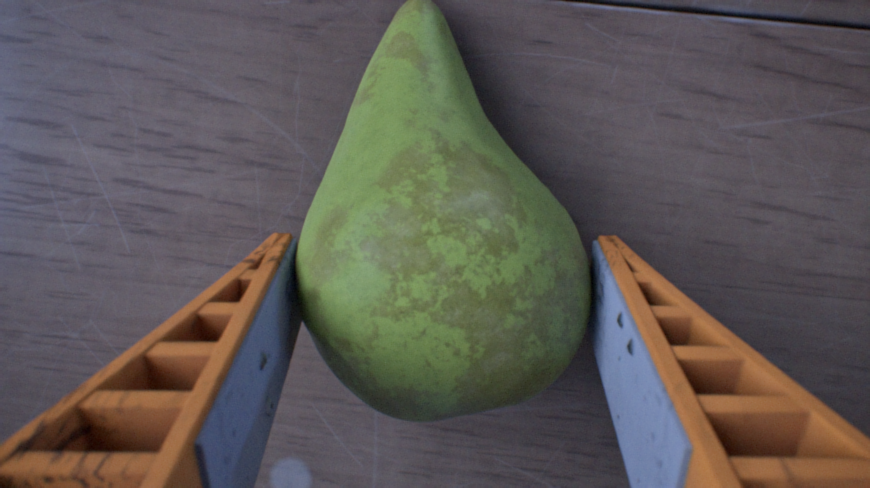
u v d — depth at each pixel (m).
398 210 0.130
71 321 0.185
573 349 0.142
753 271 0.182
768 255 0.182
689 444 0.093
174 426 0.093
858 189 0.181
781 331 0.183
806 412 0.098
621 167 0.181
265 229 0.183
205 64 0.182
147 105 0.182
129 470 0.086
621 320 0.125
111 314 0.185
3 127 0.183
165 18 0.181
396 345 0.128
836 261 0.182
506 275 0.128
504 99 0.181
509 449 0.185
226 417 0.103
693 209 0.182
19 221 0.184
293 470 0.186
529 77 0.181
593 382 0.184
